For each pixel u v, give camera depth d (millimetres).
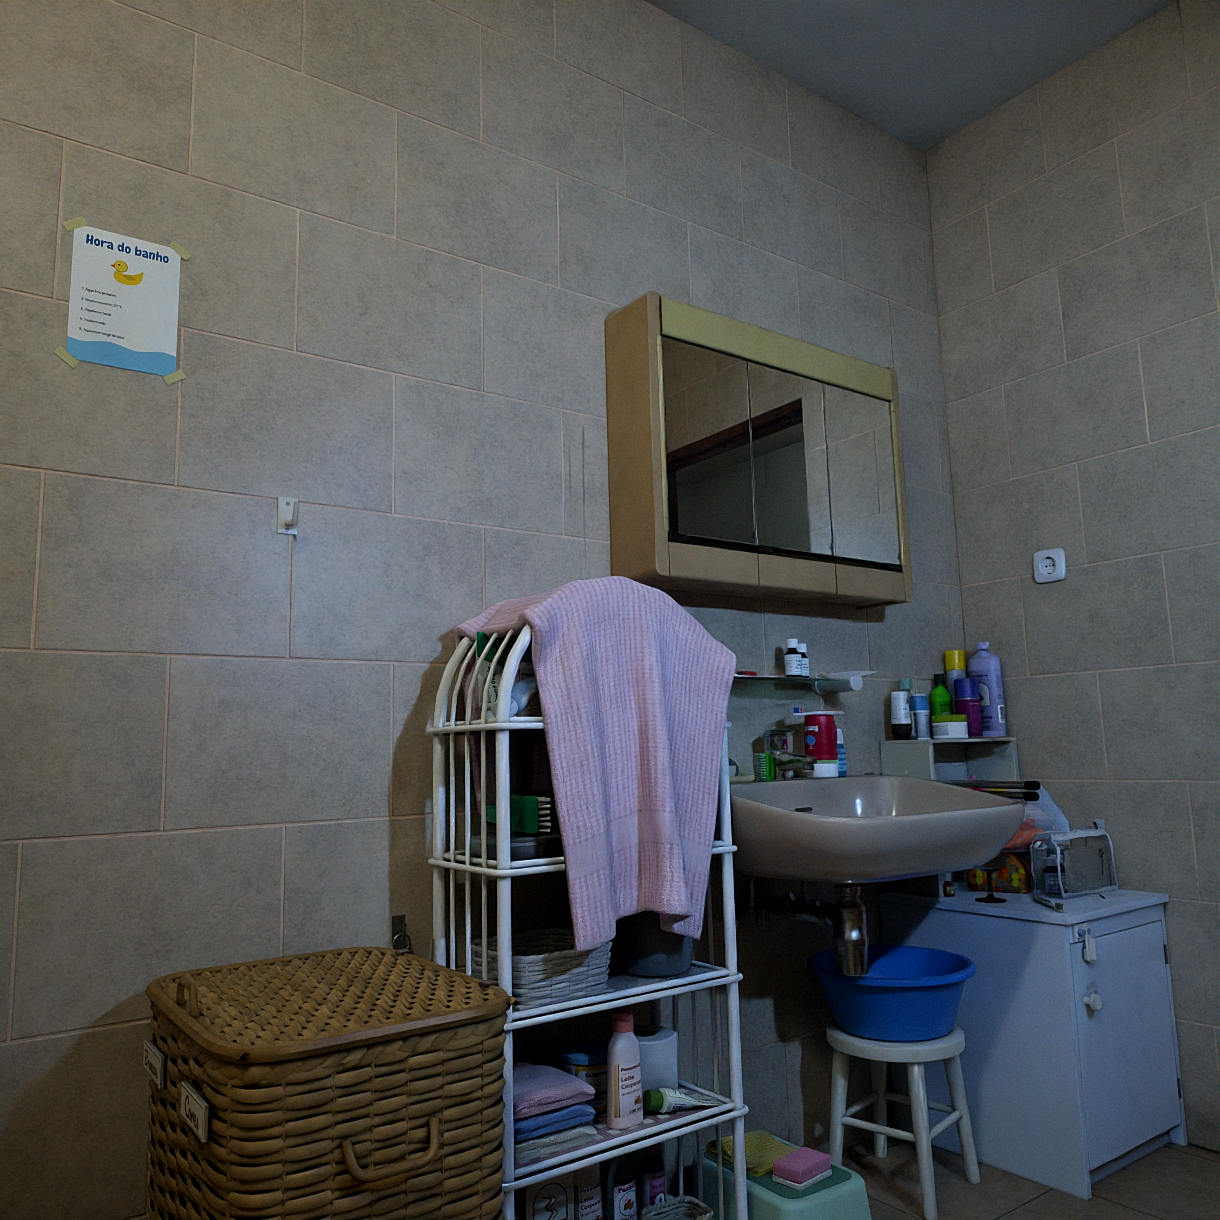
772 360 2070
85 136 1457
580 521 1900
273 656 1518
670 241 2149
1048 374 2441
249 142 1608
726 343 1994
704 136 2260
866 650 2350
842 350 2452
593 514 1921
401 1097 1048
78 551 1377
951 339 2682
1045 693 2393
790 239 2392
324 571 1584
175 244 1513
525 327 1886
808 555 2094
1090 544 2325
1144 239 2267
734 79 2351
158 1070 1164
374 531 1645
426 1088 1063
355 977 1312
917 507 2547
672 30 2245
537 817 1474
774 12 2251
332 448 1621
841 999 1899
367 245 1710
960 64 2440
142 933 1359
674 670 1615
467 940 1469
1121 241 2311
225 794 1448
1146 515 2223
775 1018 2022
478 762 1653
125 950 1343
